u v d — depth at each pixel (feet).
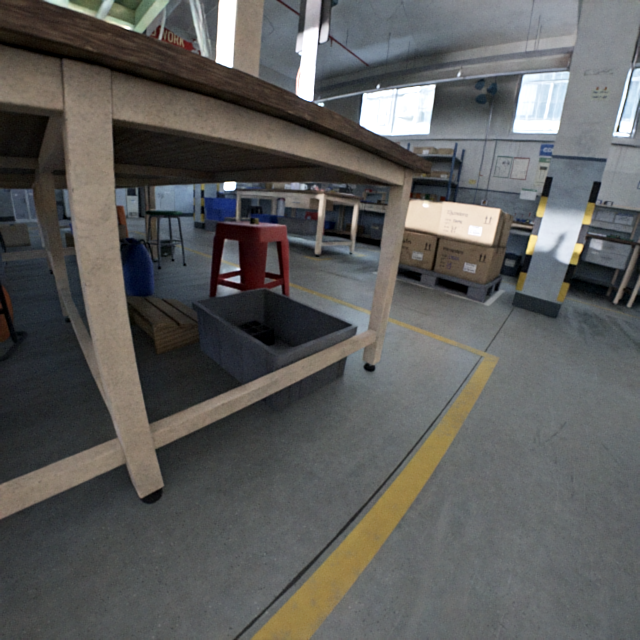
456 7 9.683
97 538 1.409
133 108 1.012
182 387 2.897
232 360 3.104
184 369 3.210
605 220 10.510
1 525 1.333
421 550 1.565
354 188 19.123
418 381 3.443
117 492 1.708
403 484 2.038
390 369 3.665
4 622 0.948
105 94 0.915
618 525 1.651
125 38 0.814
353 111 17.739
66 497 1.594
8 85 0.717
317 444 2.376
